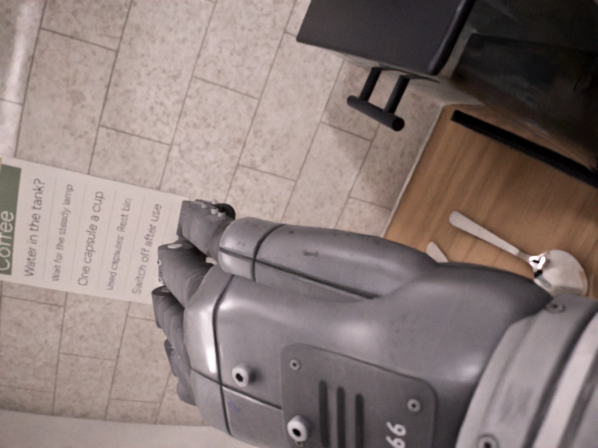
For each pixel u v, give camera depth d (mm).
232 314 106
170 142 399
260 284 108
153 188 413
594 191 286
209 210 138
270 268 104
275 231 109
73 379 480
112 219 412
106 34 339
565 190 311
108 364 487
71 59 338
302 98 423
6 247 386
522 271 333
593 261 276
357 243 99
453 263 96
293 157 448
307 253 101
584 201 293
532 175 344
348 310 92
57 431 476
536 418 56
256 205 459
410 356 79
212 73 384
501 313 75
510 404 60
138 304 464
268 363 100
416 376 76
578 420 53
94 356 475
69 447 463
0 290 403
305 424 93
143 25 346
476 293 79
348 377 86
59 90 346
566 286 285
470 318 77
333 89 429
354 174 481
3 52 316
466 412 71
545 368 59
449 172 444
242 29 375
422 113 475
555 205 317
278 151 440
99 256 424
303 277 99
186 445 542
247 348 103
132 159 394
